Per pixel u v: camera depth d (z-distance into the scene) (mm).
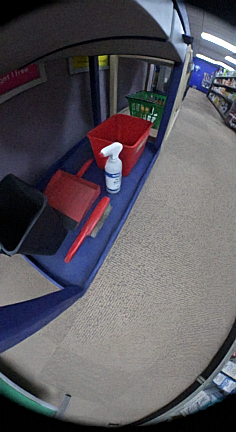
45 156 553
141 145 536
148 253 588
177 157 909
